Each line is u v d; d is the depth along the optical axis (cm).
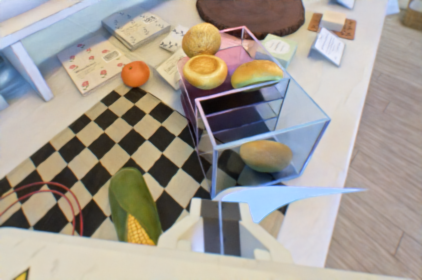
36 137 46.9
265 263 7.5
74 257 7.9
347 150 38.8
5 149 45.4
